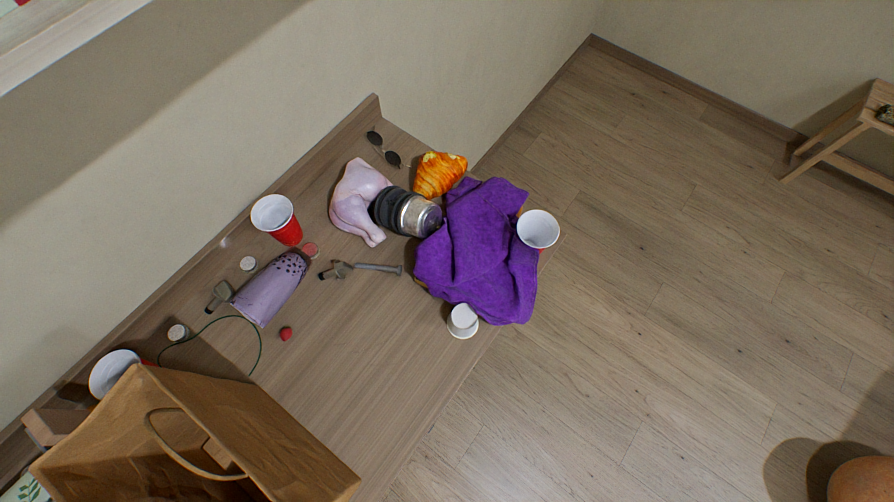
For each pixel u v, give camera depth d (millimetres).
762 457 1480
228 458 683
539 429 1519
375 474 675
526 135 2080
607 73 2255
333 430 702
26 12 255
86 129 496
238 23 576
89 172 527
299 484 468
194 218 714
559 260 1798
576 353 1633
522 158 2022
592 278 1763
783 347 1641
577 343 1649
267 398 697
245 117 679
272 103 709
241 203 789
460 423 1528
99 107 493
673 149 2043
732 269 1779
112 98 499
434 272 745
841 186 1952
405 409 715
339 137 892
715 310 1704
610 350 1637
